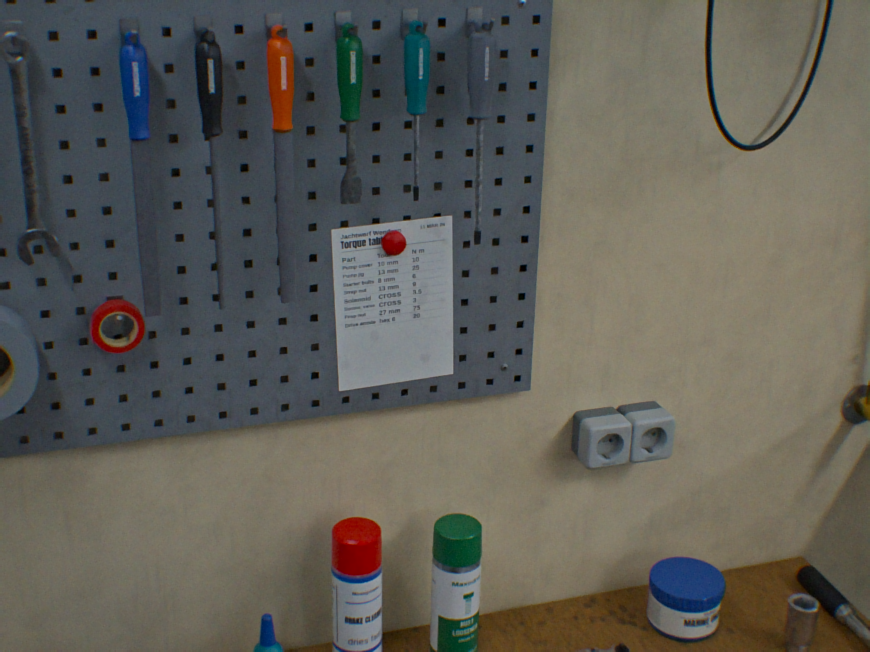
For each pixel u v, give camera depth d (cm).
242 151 137.3
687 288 164.8
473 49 137.0
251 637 164.6
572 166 152.6
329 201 142.7
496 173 147.9
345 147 140.8
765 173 161.7
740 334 170.5
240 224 140.4
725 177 160.0
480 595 173.9
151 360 143.4
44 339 138.5
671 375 169.5
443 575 158.5
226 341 145.4
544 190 152.6
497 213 151.8
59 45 127.1
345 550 153.8
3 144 129.1
